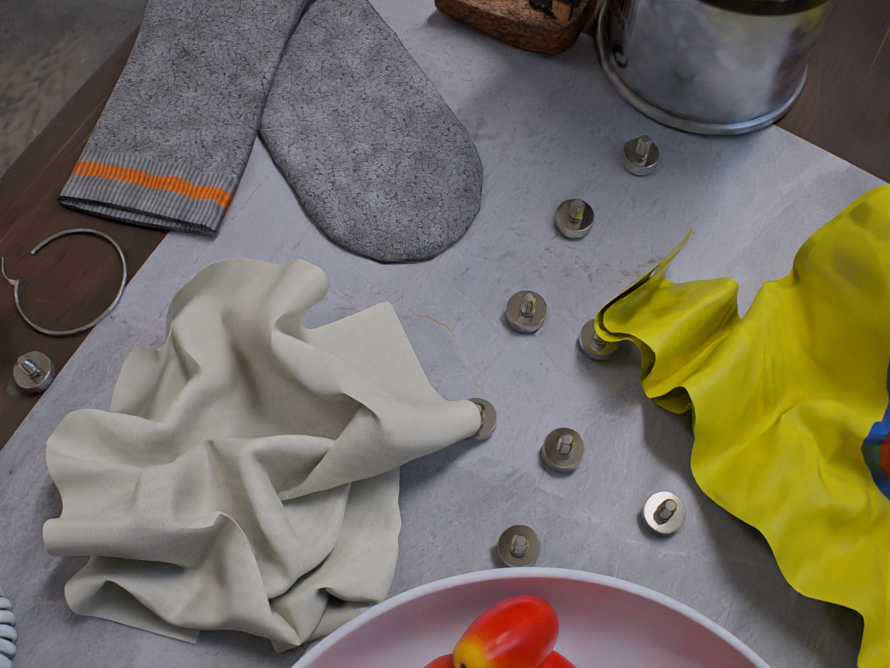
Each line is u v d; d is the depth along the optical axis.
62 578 0.341
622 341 0.378
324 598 0.326
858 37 0.442
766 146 0.414
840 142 0.418
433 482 0.356
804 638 0.334
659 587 0.342
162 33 0.424
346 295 0.385
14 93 1.505
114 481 0.321
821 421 0.341
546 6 0.417
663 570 0.344
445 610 0.307
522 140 0.414
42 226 0.399
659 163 0.410
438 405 0.349
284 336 0.327
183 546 0.319
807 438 0.342
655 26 0.377
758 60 0.373
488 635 0.277
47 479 0.355
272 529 0.315
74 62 1.529
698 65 0.381
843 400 0.353
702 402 0.333
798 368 0.365
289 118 0.409
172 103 0.413
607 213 0.400
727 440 0.351
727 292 0.351
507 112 0.420
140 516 0.304
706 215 0.400
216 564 0.328
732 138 0.416
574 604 0.309
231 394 0.365
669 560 0.345
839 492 0.333
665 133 0.416
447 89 0.424
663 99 0.408
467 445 0.362
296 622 0.317
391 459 0.329
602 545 0.347
